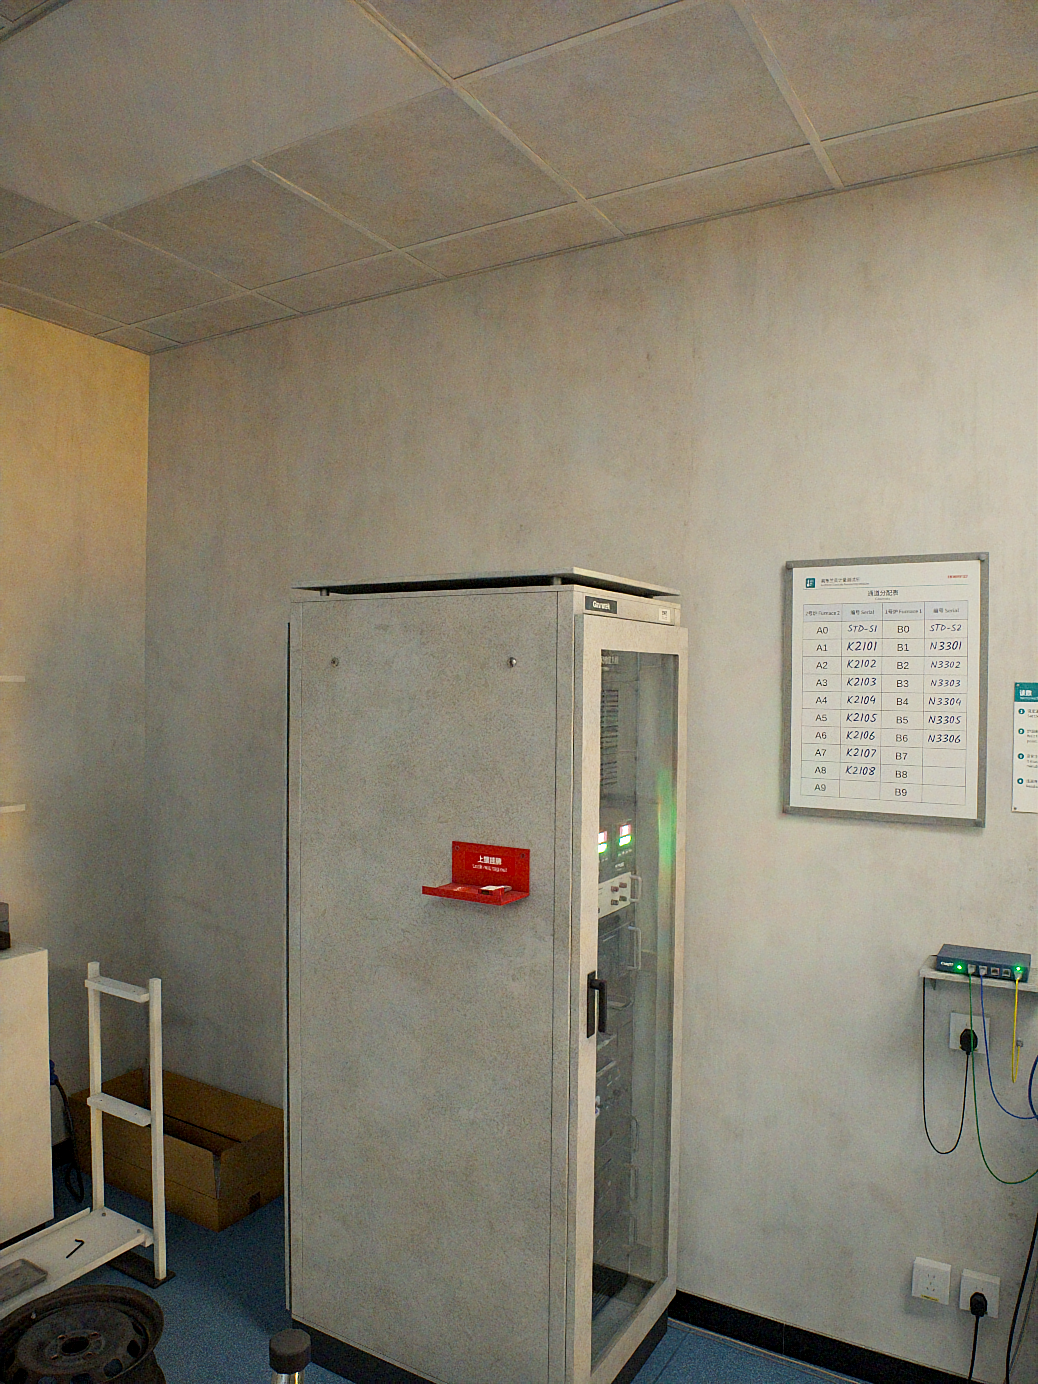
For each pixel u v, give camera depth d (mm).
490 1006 2168
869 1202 2395
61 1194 3238
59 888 3446
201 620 3594
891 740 2358
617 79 1978
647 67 1935
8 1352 2229
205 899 3589
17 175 2327
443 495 3043
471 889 2144
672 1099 2524
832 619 2429
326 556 3285
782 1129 2508
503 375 2932
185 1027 3652
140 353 3707
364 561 3202
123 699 3674
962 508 2289
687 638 2560
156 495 3721
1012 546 2234
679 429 2649
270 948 3423
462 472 3007
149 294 3142
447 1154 2229
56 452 3412
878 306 2382
